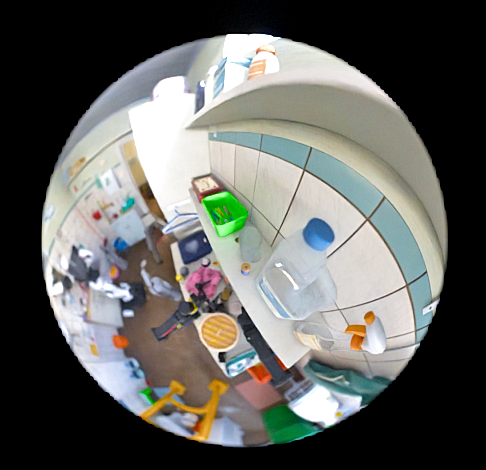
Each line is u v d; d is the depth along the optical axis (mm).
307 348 200
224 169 502
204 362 882
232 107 91
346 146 85
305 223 240
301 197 220
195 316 547
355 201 118
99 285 518
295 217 261
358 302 144
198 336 1117
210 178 594
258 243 415
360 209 114
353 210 127
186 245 918
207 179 585
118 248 1572
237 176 424
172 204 704
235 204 462
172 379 548
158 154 398
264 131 202
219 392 503
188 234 1019
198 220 969
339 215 156
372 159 58
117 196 1154
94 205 770
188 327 1172
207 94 151
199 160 581
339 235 169
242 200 477
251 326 410
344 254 169
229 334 521
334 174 131
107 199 995
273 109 84
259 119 186
